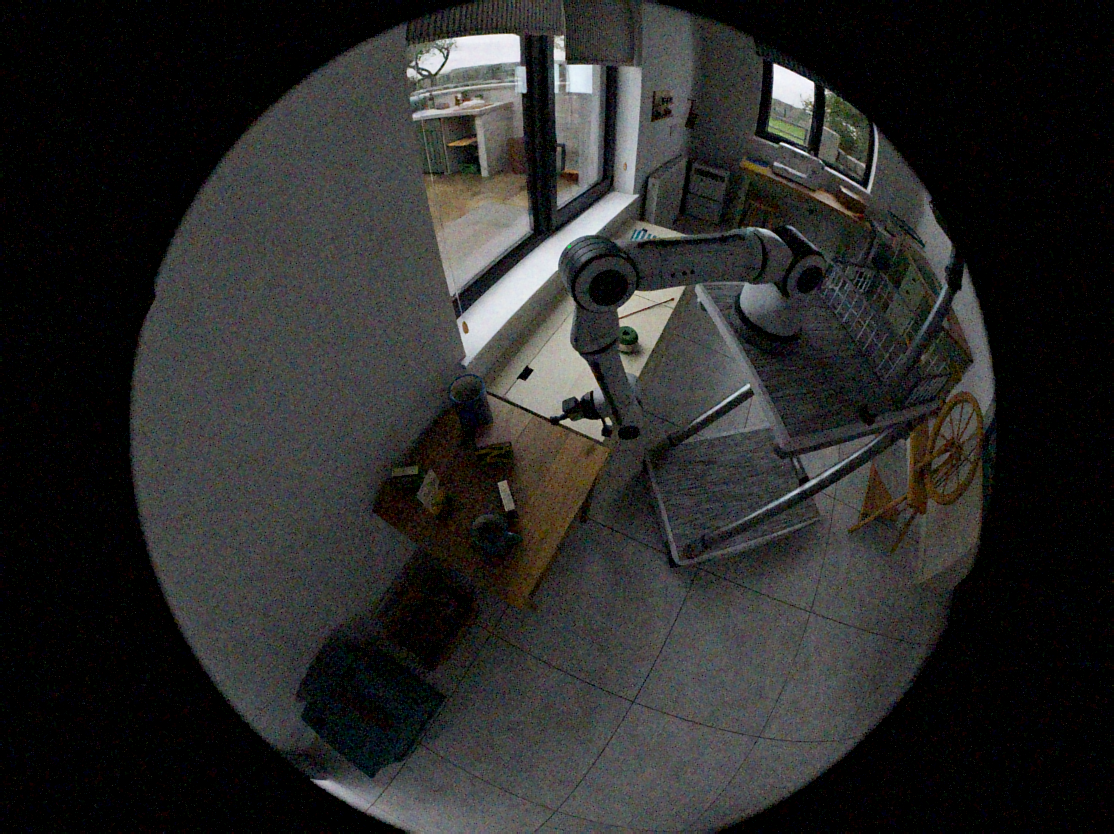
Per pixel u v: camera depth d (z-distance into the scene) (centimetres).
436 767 93.6
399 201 66.7
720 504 140.8
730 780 85.2
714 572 139.4
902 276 182.6
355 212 58.2
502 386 132.7
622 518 153.8
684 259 52.8
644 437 174.7
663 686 115.0
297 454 69.9
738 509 139.2
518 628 129.4
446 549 92.6
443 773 92.2
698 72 192.3
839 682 102.7
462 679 117.2
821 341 74.9
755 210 245.7
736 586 135.3
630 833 72.5
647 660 121.4
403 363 93.7
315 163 43.2
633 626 129.2
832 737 84.2
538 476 104.1
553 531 95.6
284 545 72.1
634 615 131.6
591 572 141.7
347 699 79.6
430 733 102.8
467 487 102.3
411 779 87.8
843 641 114.1
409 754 95.6
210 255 33.2
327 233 55.0
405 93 48.7
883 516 135.6
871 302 85.3
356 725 77.7
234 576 56.5
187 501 42.0
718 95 211.2
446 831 68.8
